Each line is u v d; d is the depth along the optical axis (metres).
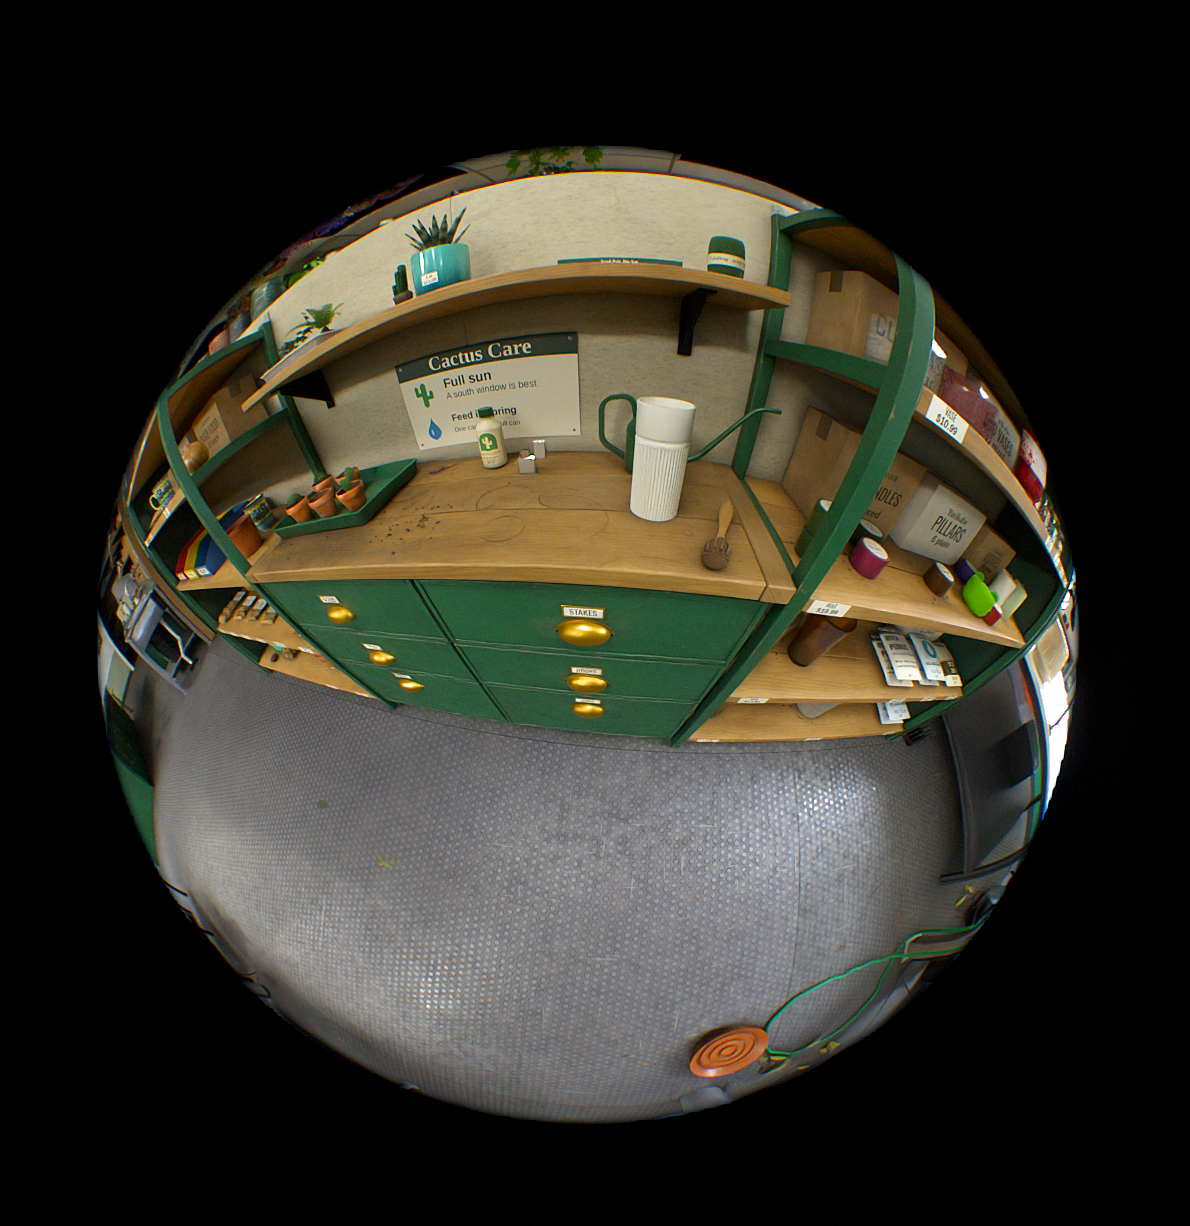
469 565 0.399
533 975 0.588
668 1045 0.370
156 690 1.059
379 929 0.620
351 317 0.311
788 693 0.663
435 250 0.180
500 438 0.544
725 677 0.628
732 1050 0.283
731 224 0.159
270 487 0.681
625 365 0.462
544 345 0.434
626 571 0.381
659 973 0.583
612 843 0.880
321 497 0.513
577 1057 0.352
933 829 0.655
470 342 0.424
